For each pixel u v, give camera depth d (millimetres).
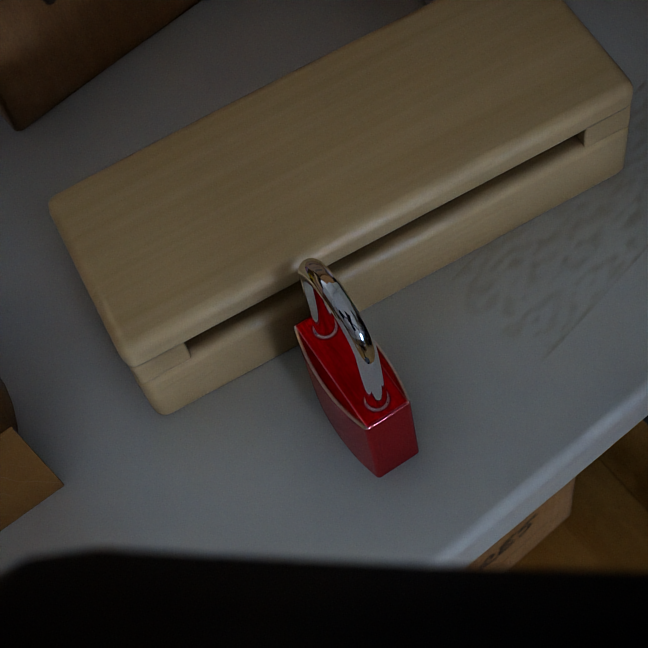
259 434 398
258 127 388
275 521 386
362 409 355
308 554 380
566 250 411
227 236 374
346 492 387
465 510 379
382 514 382
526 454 384
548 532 1113
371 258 388
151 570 62
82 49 449
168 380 384
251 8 471
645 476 1135
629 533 1115
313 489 388
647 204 414
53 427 409
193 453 399
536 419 388
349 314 319
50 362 419
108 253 377
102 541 390
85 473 400
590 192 419
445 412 393
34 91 448
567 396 390
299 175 379
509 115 379
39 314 427
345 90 390
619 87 378
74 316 425
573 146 395
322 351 364
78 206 385
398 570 64
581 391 390
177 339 368
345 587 60
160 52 467
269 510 387
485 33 393
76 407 411
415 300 411
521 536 1053
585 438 384
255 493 390
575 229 414
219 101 454
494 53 389
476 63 388
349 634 54
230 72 459
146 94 460
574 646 53
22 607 55
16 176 453
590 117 379
